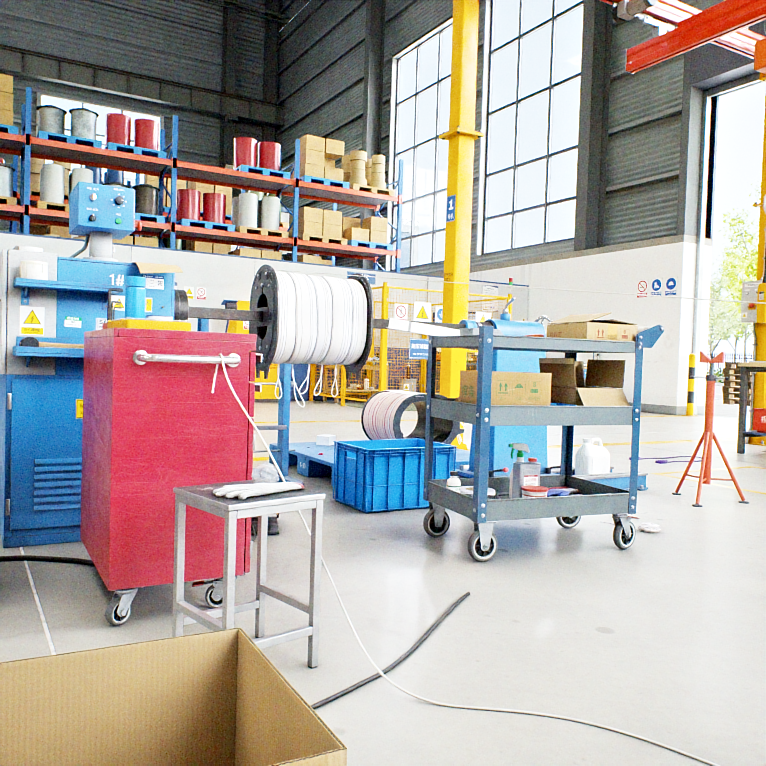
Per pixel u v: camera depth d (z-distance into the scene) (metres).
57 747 1.035
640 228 13.777
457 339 2.936
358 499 3.689
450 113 5.700
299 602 1.829
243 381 2.150
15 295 2.765
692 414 12.136
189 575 2.097
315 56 26.592
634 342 2.999
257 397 12.042
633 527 3.089
